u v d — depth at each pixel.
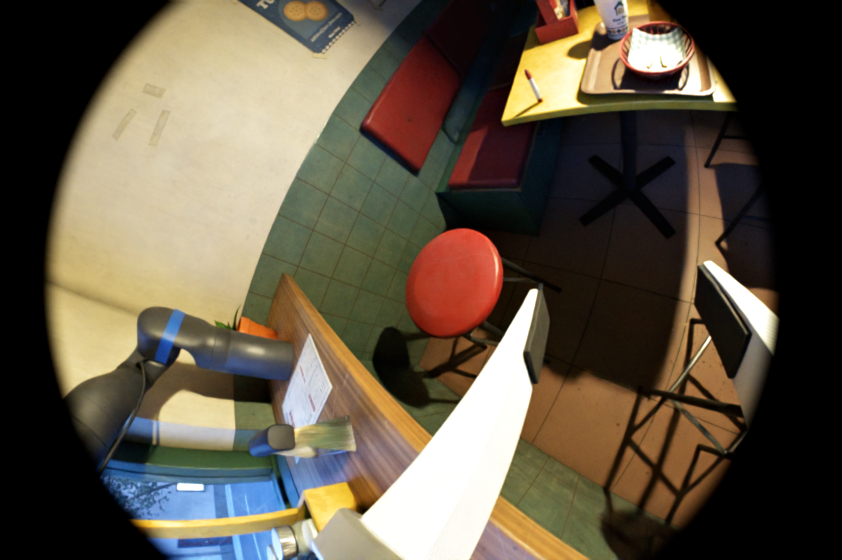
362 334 1.077
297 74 0.601
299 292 0.601
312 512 0.168
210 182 0.547
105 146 0.288
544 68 0.448
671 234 0.611
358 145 0.835
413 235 1.130
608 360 0.711
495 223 1.199
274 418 0.468
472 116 1.128
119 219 0.377
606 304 0.779
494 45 1.153
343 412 0.276
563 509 0.421
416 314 0.626
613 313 0.749
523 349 0.061
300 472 0.313
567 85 0.386
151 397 0.287
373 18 0.668
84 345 0.232
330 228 0.859
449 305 0.550
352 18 0.619
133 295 0.445
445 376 1.240
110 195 0.341
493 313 1.161
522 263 1.124
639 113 0.768
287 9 0.470
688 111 0.557
